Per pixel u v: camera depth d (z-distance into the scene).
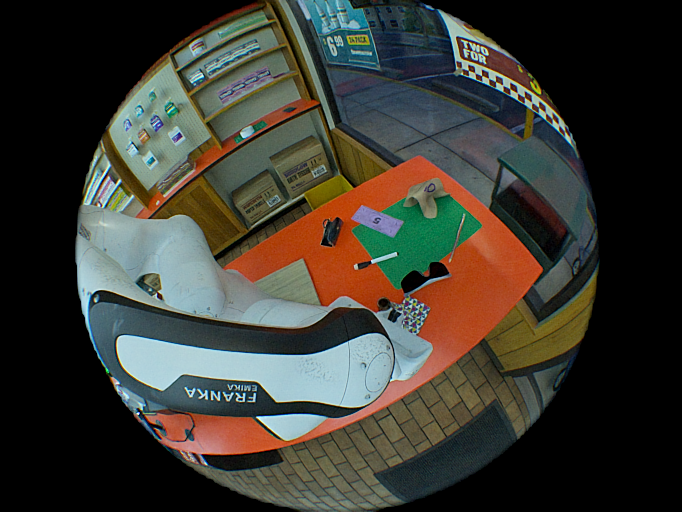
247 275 0.738
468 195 0.683
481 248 0.577
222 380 0.096
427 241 0.636
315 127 1.885
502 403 0.883
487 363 1.086
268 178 1.882
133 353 0.068
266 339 0.120
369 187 0.807
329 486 0.836
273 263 0.736
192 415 0.493
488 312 0.483
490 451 0.648
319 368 0.133
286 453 1.053
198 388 0.087
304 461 1.001
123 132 0.898
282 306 0.222
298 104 1.547
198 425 0.470
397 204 0.734
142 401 0.505
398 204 0.733
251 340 0.114
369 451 0.982
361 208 0.759
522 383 0.817
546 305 0.567
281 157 1.832
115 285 0.081
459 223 0.638
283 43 1.076
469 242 0.598
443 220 0.658
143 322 0.078
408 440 0.967
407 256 0.629
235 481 0.834
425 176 0.773
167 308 0.100
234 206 1.973
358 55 0.808
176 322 0.091
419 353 0.318
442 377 1.142
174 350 0.085
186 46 0.696
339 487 0.820
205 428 0.463
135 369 0.066
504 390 0.932
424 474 0.749
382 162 1.318
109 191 1.055
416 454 0.887
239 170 1.869
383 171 1.314
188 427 0.463
